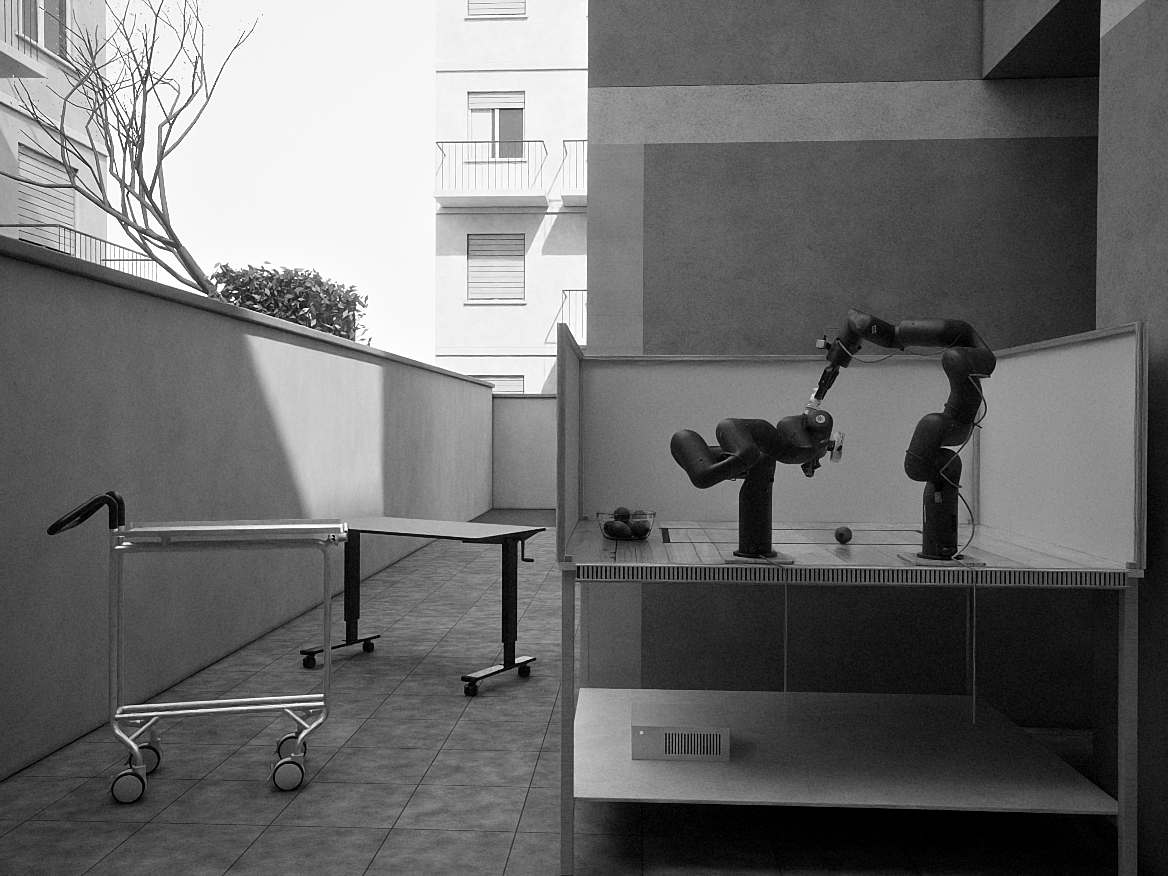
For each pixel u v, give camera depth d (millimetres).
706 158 4470
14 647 3752
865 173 4428
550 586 8202
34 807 3447
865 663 4448
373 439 8773
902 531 3761
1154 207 2924
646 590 4504
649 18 4480
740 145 4460
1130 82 3074
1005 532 3746
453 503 12589
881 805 2872
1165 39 2875
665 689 4503
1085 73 4326
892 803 2879
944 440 2801
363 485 8462
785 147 4448
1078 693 4394
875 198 4427
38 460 3892
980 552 3136
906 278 4422
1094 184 4370
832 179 4437
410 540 10220
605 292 4503
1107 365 3001
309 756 3970
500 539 5024
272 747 4081
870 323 3090
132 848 3113
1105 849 3141
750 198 4460
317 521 3938
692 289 4479
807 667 4464
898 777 3093
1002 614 4410
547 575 8809
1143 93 2995
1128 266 3074
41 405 3909
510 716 4522
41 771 3803
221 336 5576
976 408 2822
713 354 4476
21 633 3794
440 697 4834
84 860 3029
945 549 2838
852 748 3368
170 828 3265
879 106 4422
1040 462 3475
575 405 3848
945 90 4404
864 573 2797
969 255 4404
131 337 4593
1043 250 4385
